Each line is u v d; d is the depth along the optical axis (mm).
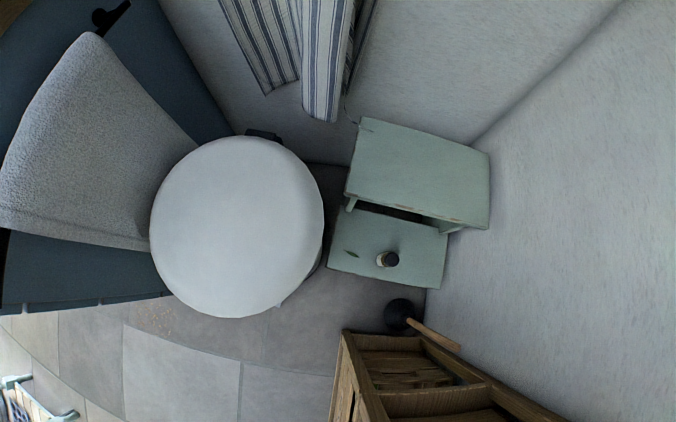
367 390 371
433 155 536
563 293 282
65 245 217
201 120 555
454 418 316
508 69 353
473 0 243
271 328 825
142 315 805
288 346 811
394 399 355
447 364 548
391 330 835
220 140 334
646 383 91
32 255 162
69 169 171
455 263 693
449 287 703
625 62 147
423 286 672
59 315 758
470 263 608
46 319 740
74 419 574
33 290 159
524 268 394
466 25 293
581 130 262
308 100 412
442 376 518
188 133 510
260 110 647
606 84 193
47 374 654
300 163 343
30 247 159
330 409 695
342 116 643
